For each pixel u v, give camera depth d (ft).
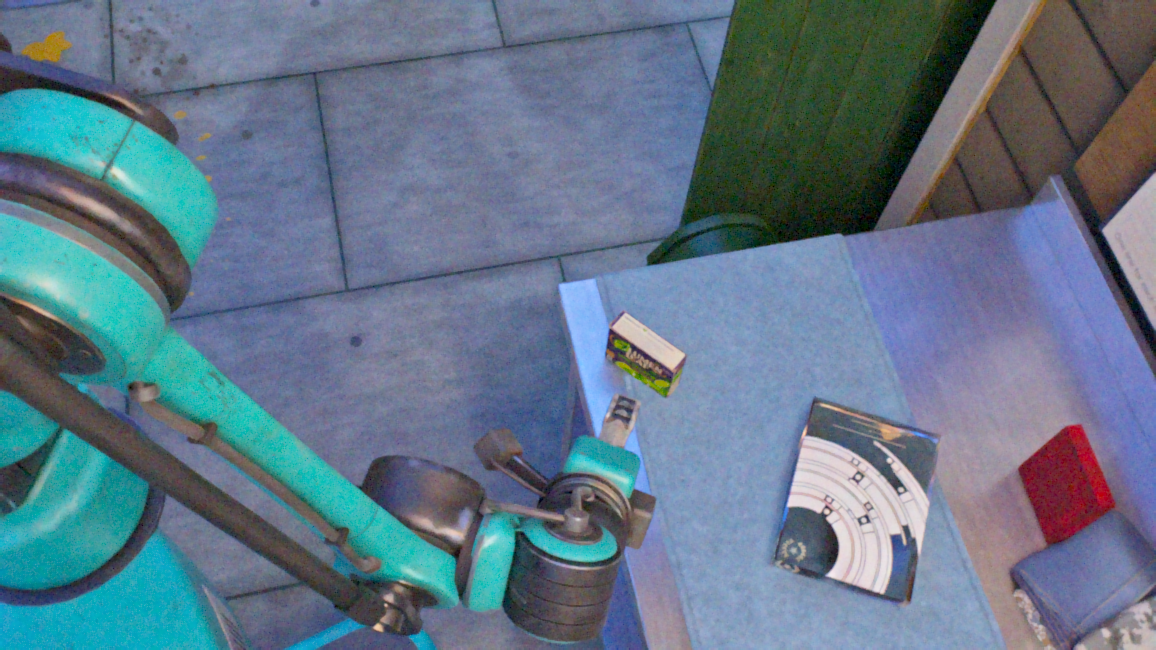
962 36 5.589
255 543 1.678
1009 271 4.303
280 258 7.586
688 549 3.712
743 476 3.842
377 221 7.765
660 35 8.703
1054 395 4.058
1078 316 4.222
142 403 1.557
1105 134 4.041
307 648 5.602
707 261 4.246
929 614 3.647
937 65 5.773
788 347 4.090
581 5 8.813
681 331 4.102
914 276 4.272
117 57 8.344
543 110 8.297
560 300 4.154
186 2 8.633
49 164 1.348
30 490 2.440
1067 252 4.259
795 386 4.016
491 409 7.131
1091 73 4.243
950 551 3.752
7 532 2.471
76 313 1.305
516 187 7.956
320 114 8.181
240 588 6.516
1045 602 3.619
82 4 8.573
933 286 4.254
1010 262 4.323
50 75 1.478
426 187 7.920
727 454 3.878
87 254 1.318
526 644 6.442
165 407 1.620
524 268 7.640
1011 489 3.876
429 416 7.088
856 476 3.749
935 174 5.524
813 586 3.672
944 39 5.594
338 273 7.552
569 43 8.620
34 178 1.314
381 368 7.231
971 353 4.124
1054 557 3.679
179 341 1.543
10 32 8.409
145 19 8.532
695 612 3.612
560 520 2.239
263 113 8.161
